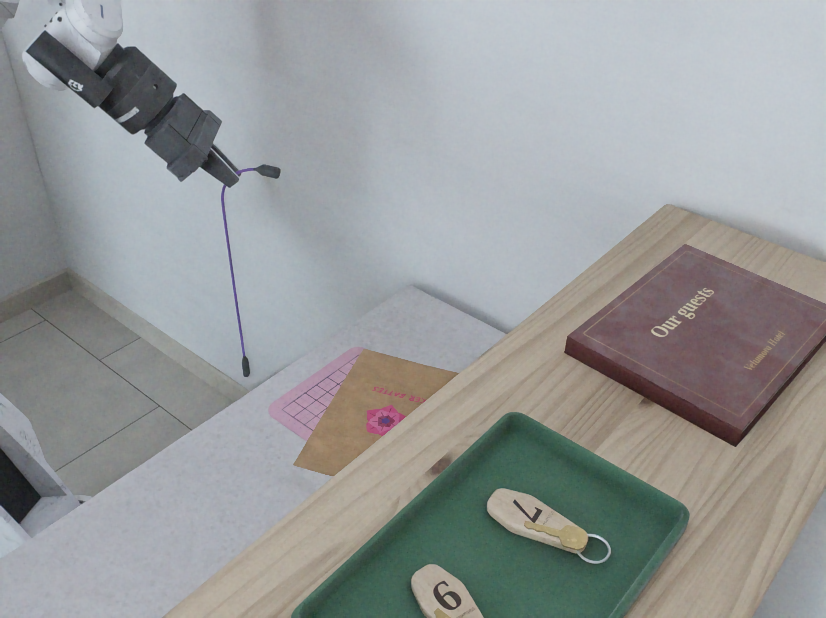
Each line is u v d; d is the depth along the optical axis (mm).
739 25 1005
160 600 1035
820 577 1311
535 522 693
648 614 646
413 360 1413
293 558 678
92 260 2607
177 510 1146
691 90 1082
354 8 1399
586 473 755
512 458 767
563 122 1233
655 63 1097
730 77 1041
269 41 1579
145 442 2254
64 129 2314
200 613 636
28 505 1241
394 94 1431
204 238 2085
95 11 967
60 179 2484
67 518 1130
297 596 650
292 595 651
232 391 2362
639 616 645
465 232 1473
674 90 1097
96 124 2179
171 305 2386
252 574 665
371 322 1493
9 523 1150
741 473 766
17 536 1162
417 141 1447
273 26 1552
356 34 1424
